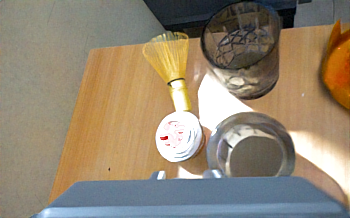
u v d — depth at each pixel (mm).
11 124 365
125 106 407
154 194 79
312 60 300
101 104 432
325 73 265
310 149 273
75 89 471
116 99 420
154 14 701
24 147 384
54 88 429
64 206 72
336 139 265
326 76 287
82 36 481
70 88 460
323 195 74
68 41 452
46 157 420
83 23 482
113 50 461
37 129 403
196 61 373
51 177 431
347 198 246
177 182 88
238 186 83
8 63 357
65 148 438
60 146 445
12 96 364
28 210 394
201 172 318
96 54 479
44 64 410
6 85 356
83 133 430
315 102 285
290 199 72
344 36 285
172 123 311
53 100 428
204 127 335
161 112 373
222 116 329
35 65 395
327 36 301
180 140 294
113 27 564
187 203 72
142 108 391
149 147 363
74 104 470
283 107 299
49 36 416
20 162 379
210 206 70
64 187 411
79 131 436
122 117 403
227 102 332
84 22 484
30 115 391
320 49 300
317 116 280
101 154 398
